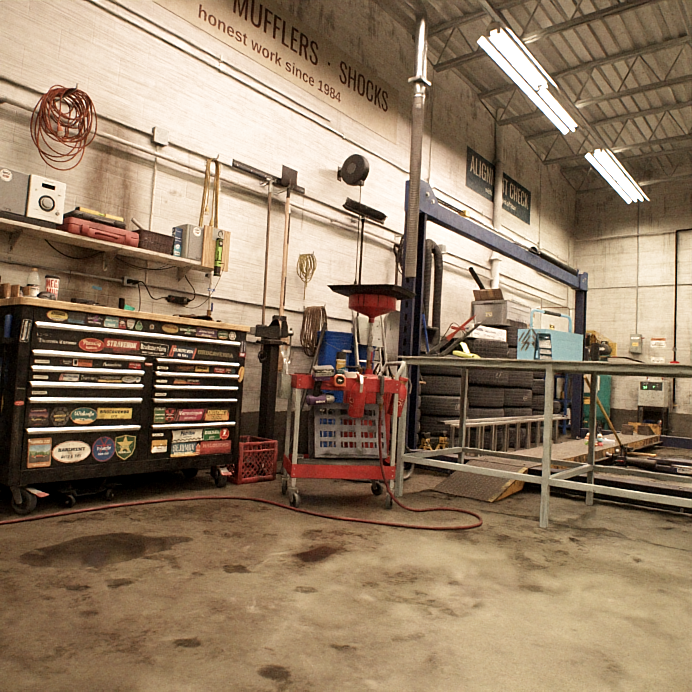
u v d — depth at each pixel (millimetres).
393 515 3199
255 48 4645
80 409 2922
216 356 3593
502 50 5390
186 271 4040
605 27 6064
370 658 1549
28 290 3118
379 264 5987
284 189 4920
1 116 3184
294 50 4994
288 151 4954
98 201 3639
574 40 6401
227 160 4442
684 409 9381
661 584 2249
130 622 1675
